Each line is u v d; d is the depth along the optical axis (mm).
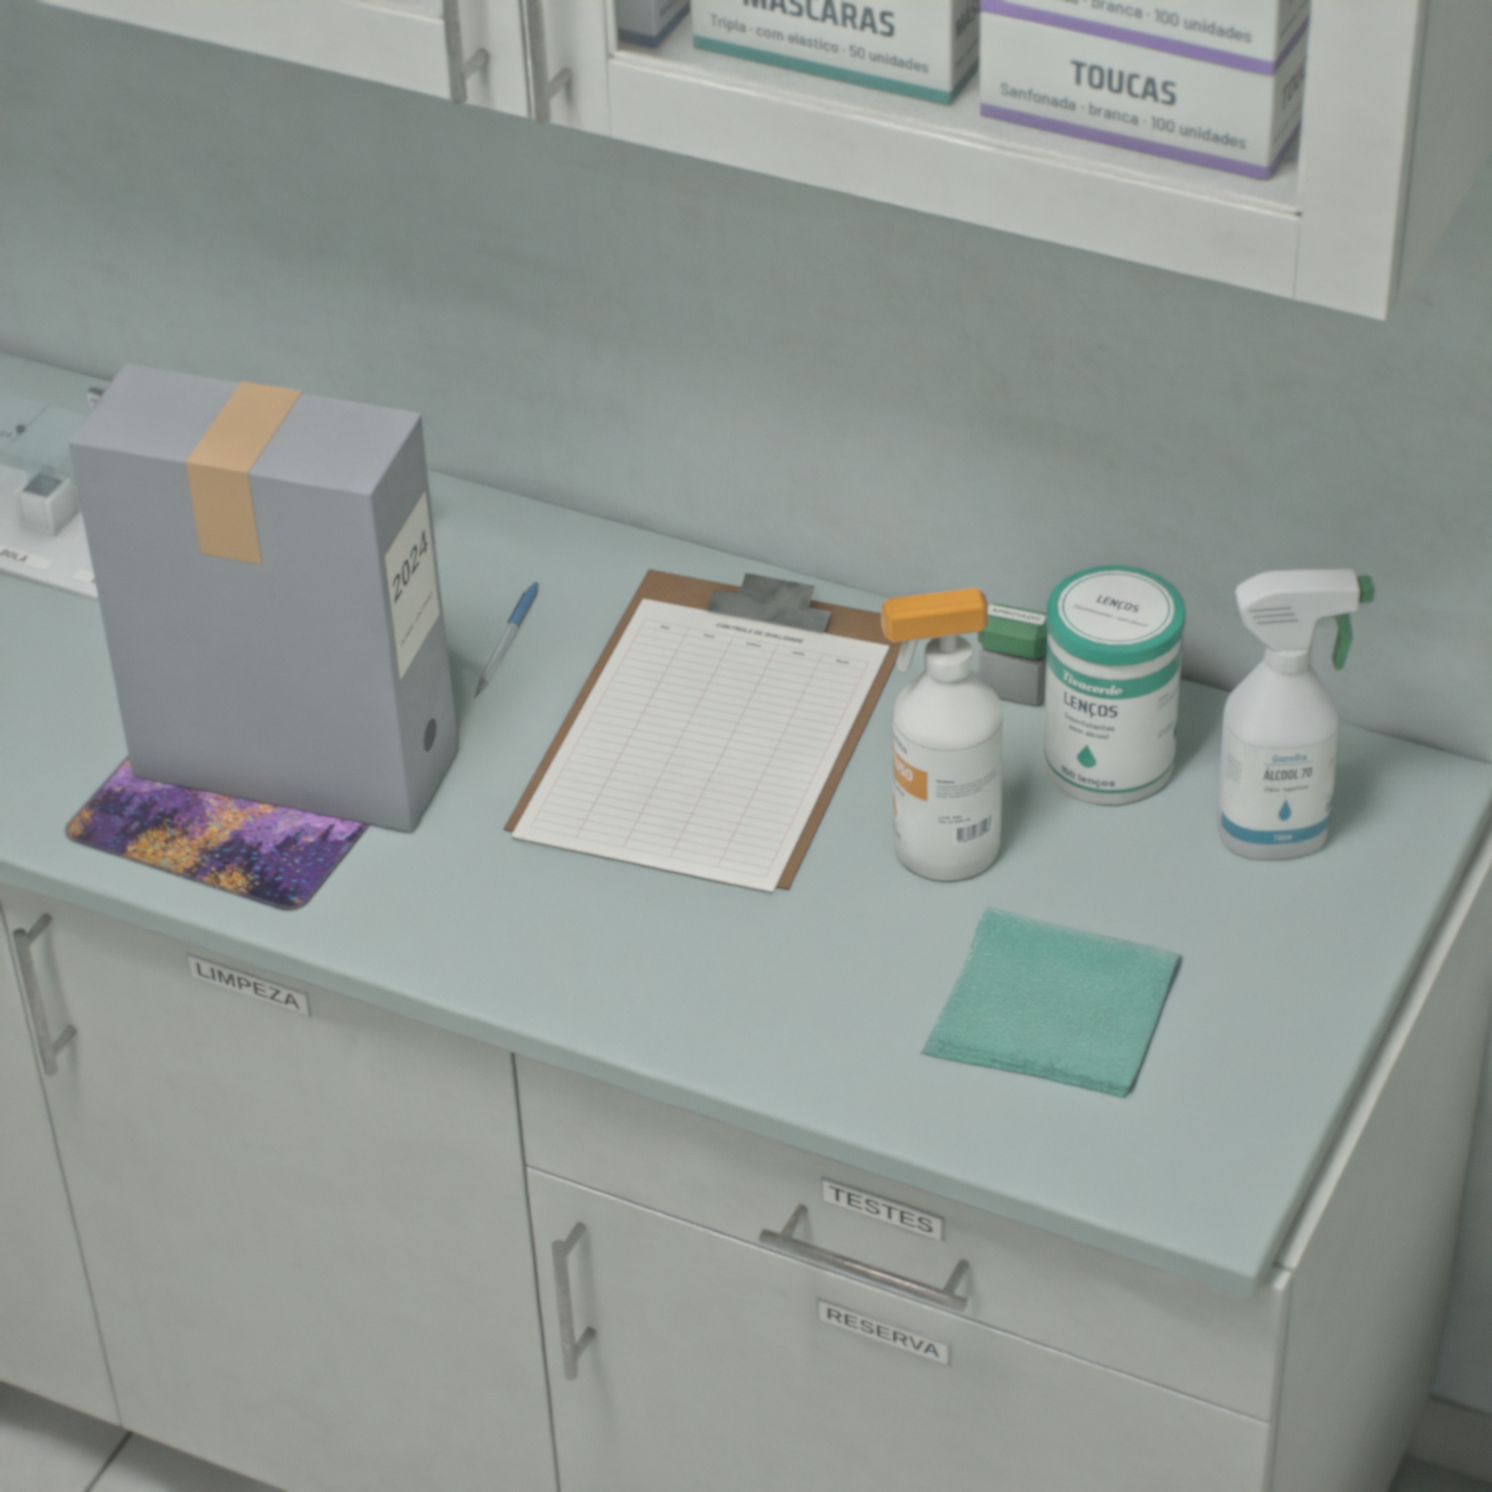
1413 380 2720
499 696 3001
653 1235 2852
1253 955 2755
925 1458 2878
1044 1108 2650
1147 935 2775
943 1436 2849
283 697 2824
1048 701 2858
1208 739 2933
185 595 2784
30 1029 3065
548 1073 2780
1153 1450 2743
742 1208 2779
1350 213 2282
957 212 2417
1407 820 2857
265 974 2862
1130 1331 2666
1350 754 2914
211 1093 2999
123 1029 2997
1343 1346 2861
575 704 2986
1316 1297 2686
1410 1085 2807
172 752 2905
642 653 3027
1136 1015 2707
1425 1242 3105
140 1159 3110
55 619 3093
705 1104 2682
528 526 3162
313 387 3244
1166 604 2809
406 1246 3014
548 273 3035
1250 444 2824
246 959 2821
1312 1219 2604
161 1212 3148
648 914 2810
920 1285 2680
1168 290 2767
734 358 3003
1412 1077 2805
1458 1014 2925
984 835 2802
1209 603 2943
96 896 2857
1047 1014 2710
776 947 2779
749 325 2973
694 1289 2873
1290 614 2693
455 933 2802
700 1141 2750
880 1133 2638
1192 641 2977
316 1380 3209
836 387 2974
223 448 2702
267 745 2865
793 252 2905
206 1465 3529
